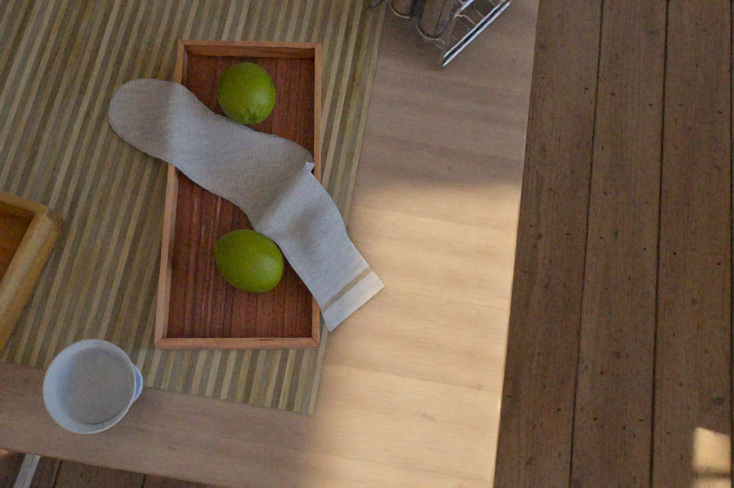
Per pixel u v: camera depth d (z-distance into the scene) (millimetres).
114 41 754
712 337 1478
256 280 623
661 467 1388
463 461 645
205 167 699
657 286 1514
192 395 647
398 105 755
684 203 1571
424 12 717
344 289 679
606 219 1547
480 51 783
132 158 714
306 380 656
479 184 732
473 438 652
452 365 672
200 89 733
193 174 690
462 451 647
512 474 1365
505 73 776
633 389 1433
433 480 638
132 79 741
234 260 615
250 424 643
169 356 654
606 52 1683
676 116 1640
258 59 748
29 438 627
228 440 637
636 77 1666
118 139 719
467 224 718
